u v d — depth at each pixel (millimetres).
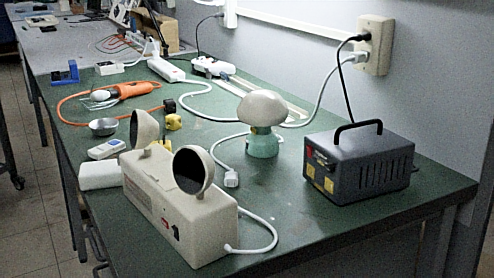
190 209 615
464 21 778
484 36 751
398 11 901
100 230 724
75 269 1826
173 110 1180
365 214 735
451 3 794
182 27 1967
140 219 746
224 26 1519
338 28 1067
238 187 825
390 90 960
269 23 1330
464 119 816
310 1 1141
